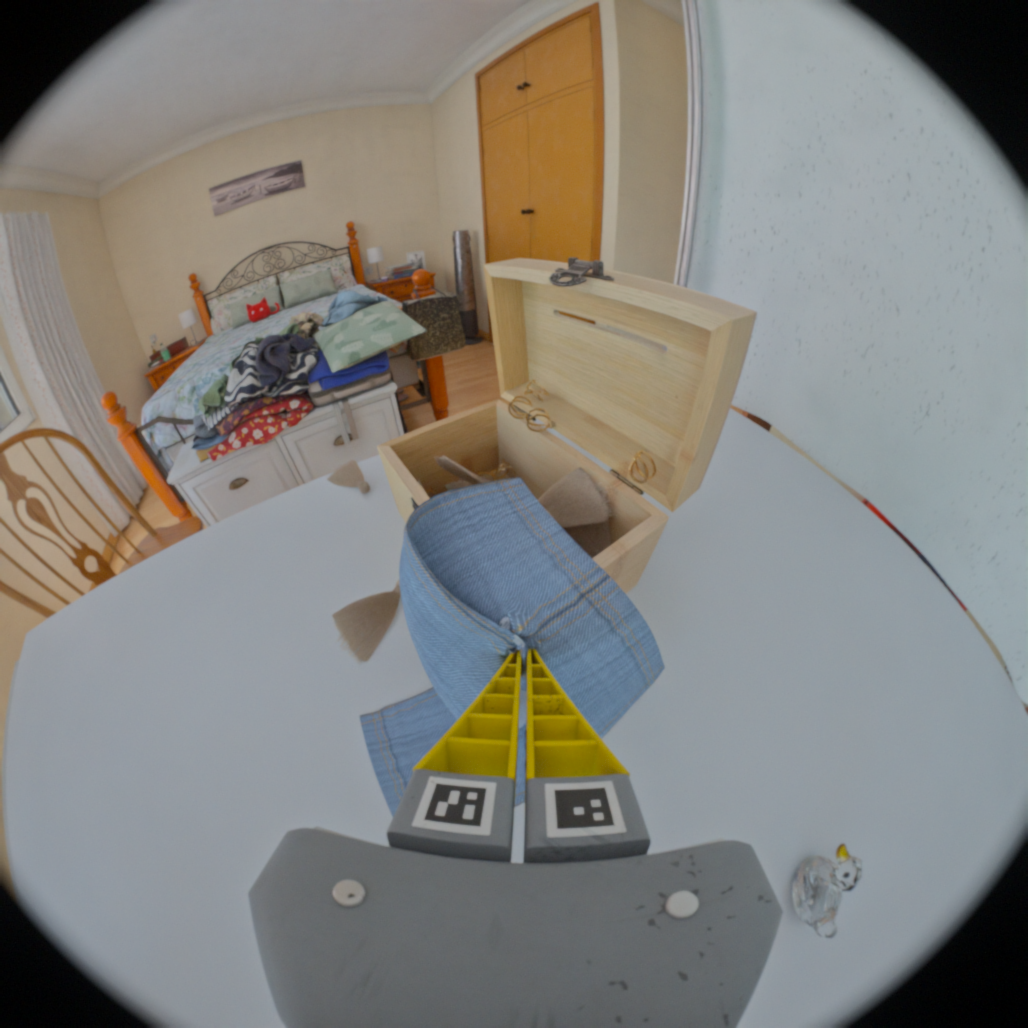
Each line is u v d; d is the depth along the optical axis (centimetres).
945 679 12.9
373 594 27.1
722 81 16.3
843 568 25.2
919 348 17.6
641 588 26.4
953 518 18.8
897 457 25.9
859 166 11.3
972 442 14.2
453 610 15.8
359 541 31.2
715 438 17.7
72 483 102.3
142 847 8.5
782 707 17.7
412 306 129.3
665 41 48.3
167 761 14.8
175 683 19.8
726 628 23.0
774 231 27.9
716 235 37.1
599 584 16.7
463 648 16.5
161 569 28.7
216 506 116.4
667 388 19.3
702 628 23.3
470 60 109.0
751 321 12.2
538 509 20.7
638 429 23.4
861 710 15.3
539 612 16.3
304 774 16.7
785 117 14.1
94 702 15.9
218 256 193.8
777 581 25.4
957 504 18.0
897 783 9.5
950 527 19.4
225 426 103.7
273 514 34.4
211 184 142.4
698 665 21.3
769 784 14.1
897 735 12.3
